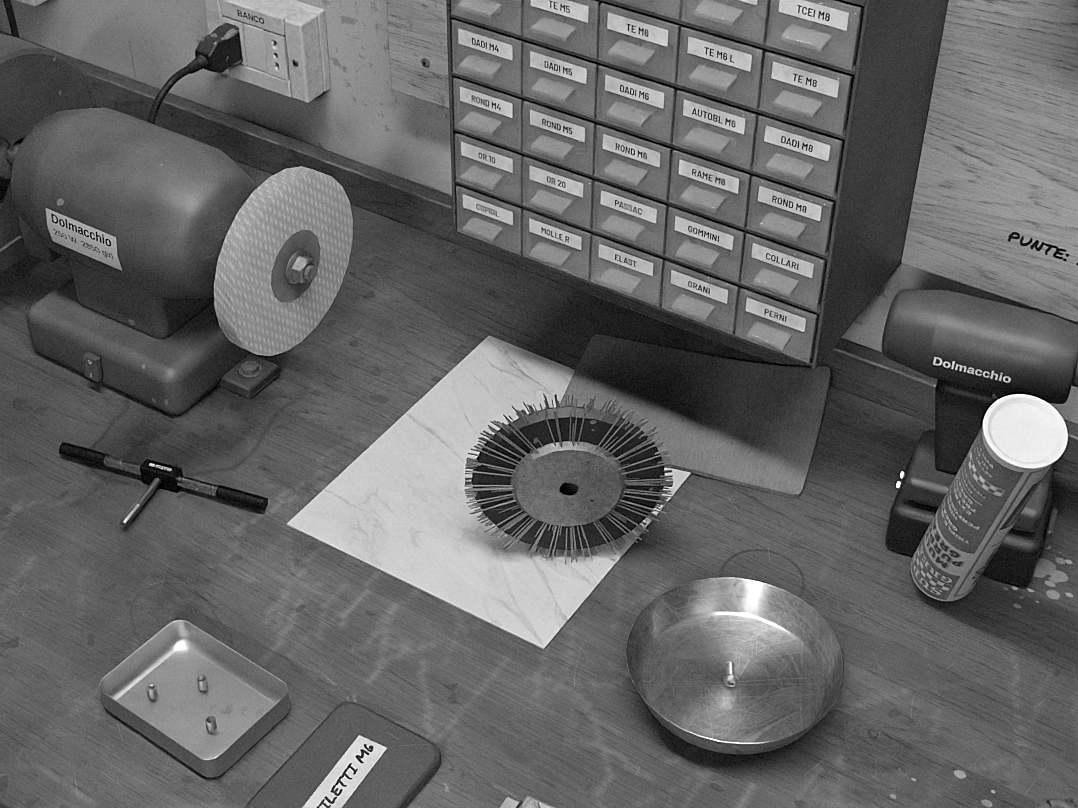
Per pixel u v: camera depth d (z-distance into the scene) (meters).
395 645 1.197
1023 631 1.210
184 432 1.371
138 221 1.289
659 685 1.153
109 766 1.115
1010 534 1.222
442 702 1.158
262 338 1.299
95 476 1.331
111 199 1.300
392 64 1.479
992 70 1.167
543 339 1.467
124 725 1.141
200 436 1.368
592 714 1.150
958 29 1.164
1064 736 1.138
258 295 1.273
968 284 1.276
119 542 1.275
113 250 1.311
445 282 1.530
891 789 1.104
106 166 1.308
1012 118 1.179
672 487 1.320
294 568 1.255
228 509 1.303
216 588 1.239
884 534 1.285
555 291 1.521
